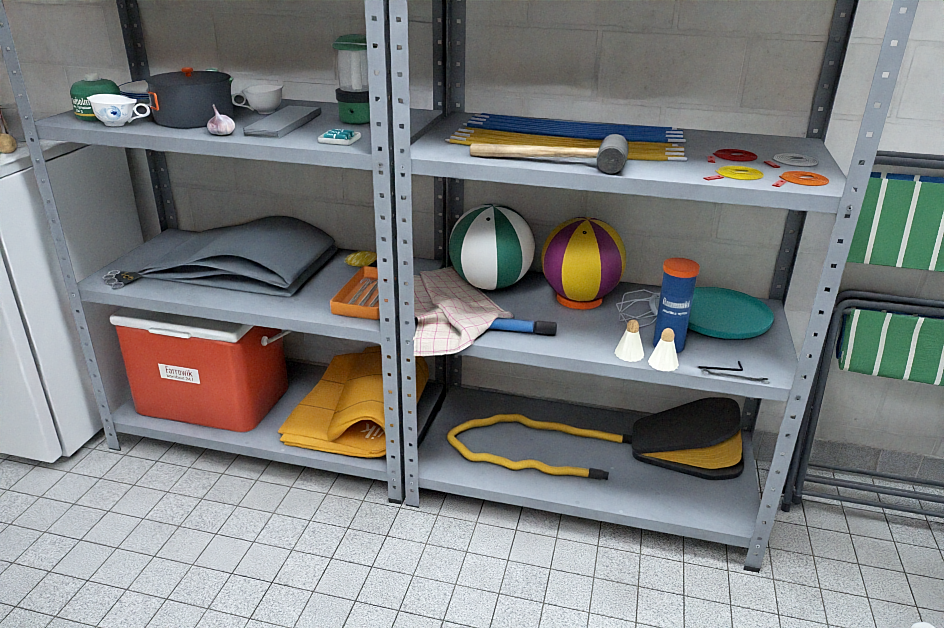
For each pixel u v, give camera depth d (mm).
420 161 1504
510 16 1756
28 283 1839
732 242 1876
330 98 1961
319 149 1554
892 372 1795
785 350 1676
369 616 1640
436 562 1781
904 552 1835
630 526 1898
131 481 2017
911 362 1780
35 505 1930
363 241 2135
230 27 1938
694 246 1903
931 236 1694
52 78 2138
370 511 1931
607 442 2043
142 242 2243
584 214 1938
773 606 1683
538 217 1971
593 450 2011
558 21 1736
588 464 1959
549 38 1758
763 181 1411
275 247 1929
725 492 1871
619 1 1685
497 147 1499
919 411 1959
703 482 1903
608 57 1745
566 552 1817
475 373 2250
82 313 1918
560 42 1756
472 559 1792
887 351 1782
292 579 1728
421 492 1998
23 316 1847
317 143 1595
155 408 2089
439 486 1898
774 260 1869
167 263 1933
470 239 1787
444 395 2283
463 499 1976
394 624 1623
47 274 1895
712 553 1822
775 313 1835
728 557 1811
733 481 1909
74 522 1878
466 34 1800
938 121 1640
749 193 1375
